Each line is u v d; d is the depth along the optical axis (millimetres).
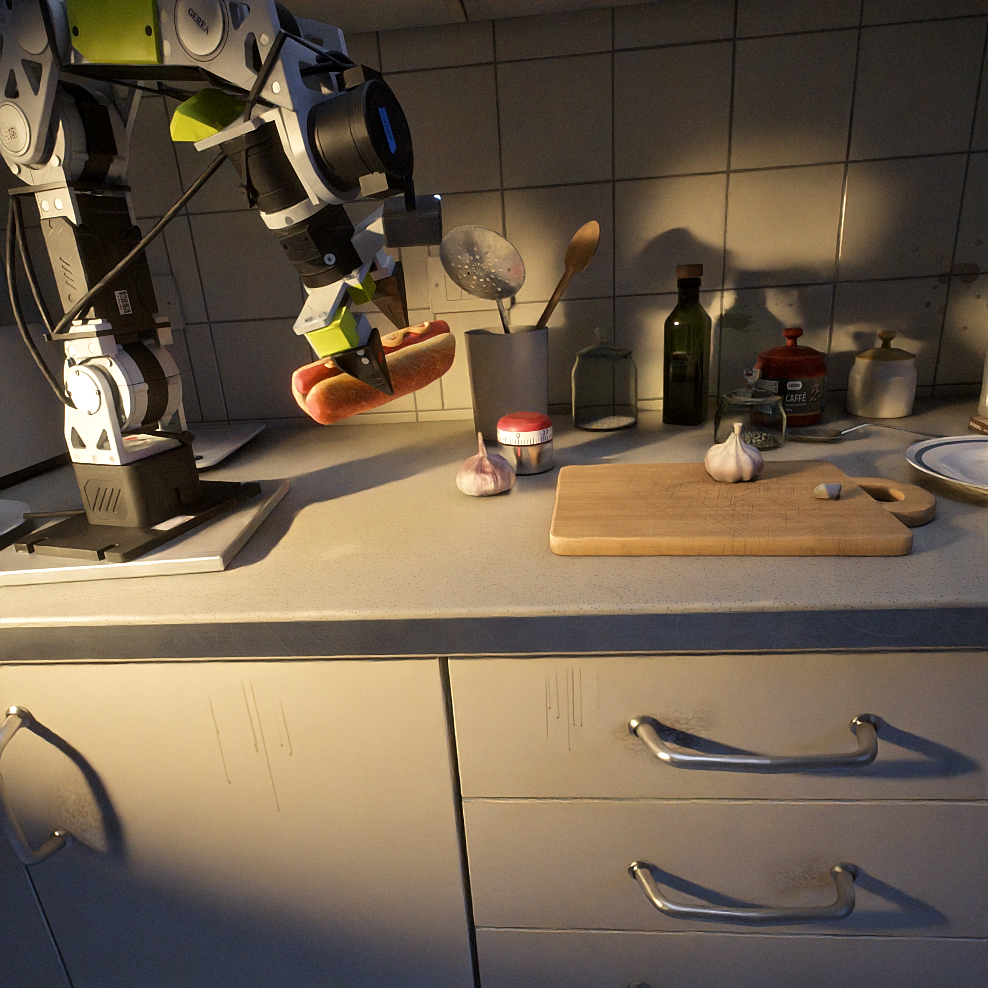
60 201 513
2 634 490
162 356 587
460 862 556
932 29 820
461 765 522
